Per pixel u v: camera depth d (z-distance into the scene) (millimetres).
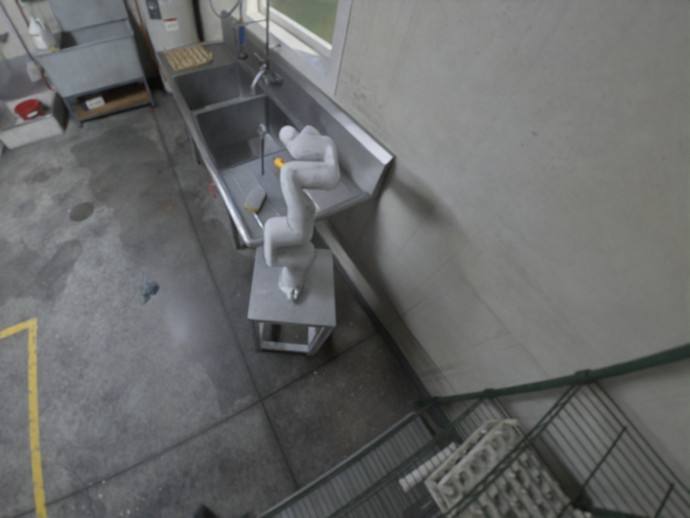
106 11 2803
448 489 655
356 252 1661
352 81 1182
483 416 1090
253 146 1982
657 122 425
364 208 1430
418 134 964
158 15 2662
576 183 585
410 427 1394
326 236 1981
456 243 967
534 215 695
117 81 2911
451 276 1037
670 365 480
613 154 505
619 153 495
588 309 629
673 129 406
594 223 573
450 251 1004
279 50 1671
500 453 734
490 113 717
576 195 592
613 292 568
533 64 587
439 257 1064
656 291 488
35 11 2575
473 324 1006
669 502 501
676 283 452
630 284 532
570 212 614
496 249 830
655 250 477
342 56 1182
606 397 624
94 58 2650
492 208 801
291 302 1126
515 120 665
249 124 1942
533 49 576
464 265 964
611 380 606
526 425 894
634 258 515
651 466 532
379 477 1261
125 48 2719
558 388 752
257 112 1900
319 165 811
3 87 2884
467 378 1119
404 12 841
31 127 2793
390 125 1072
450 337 1144
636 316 532
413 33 841
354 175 1326
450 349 1167
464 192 873
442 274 1078
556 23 519
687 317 442
